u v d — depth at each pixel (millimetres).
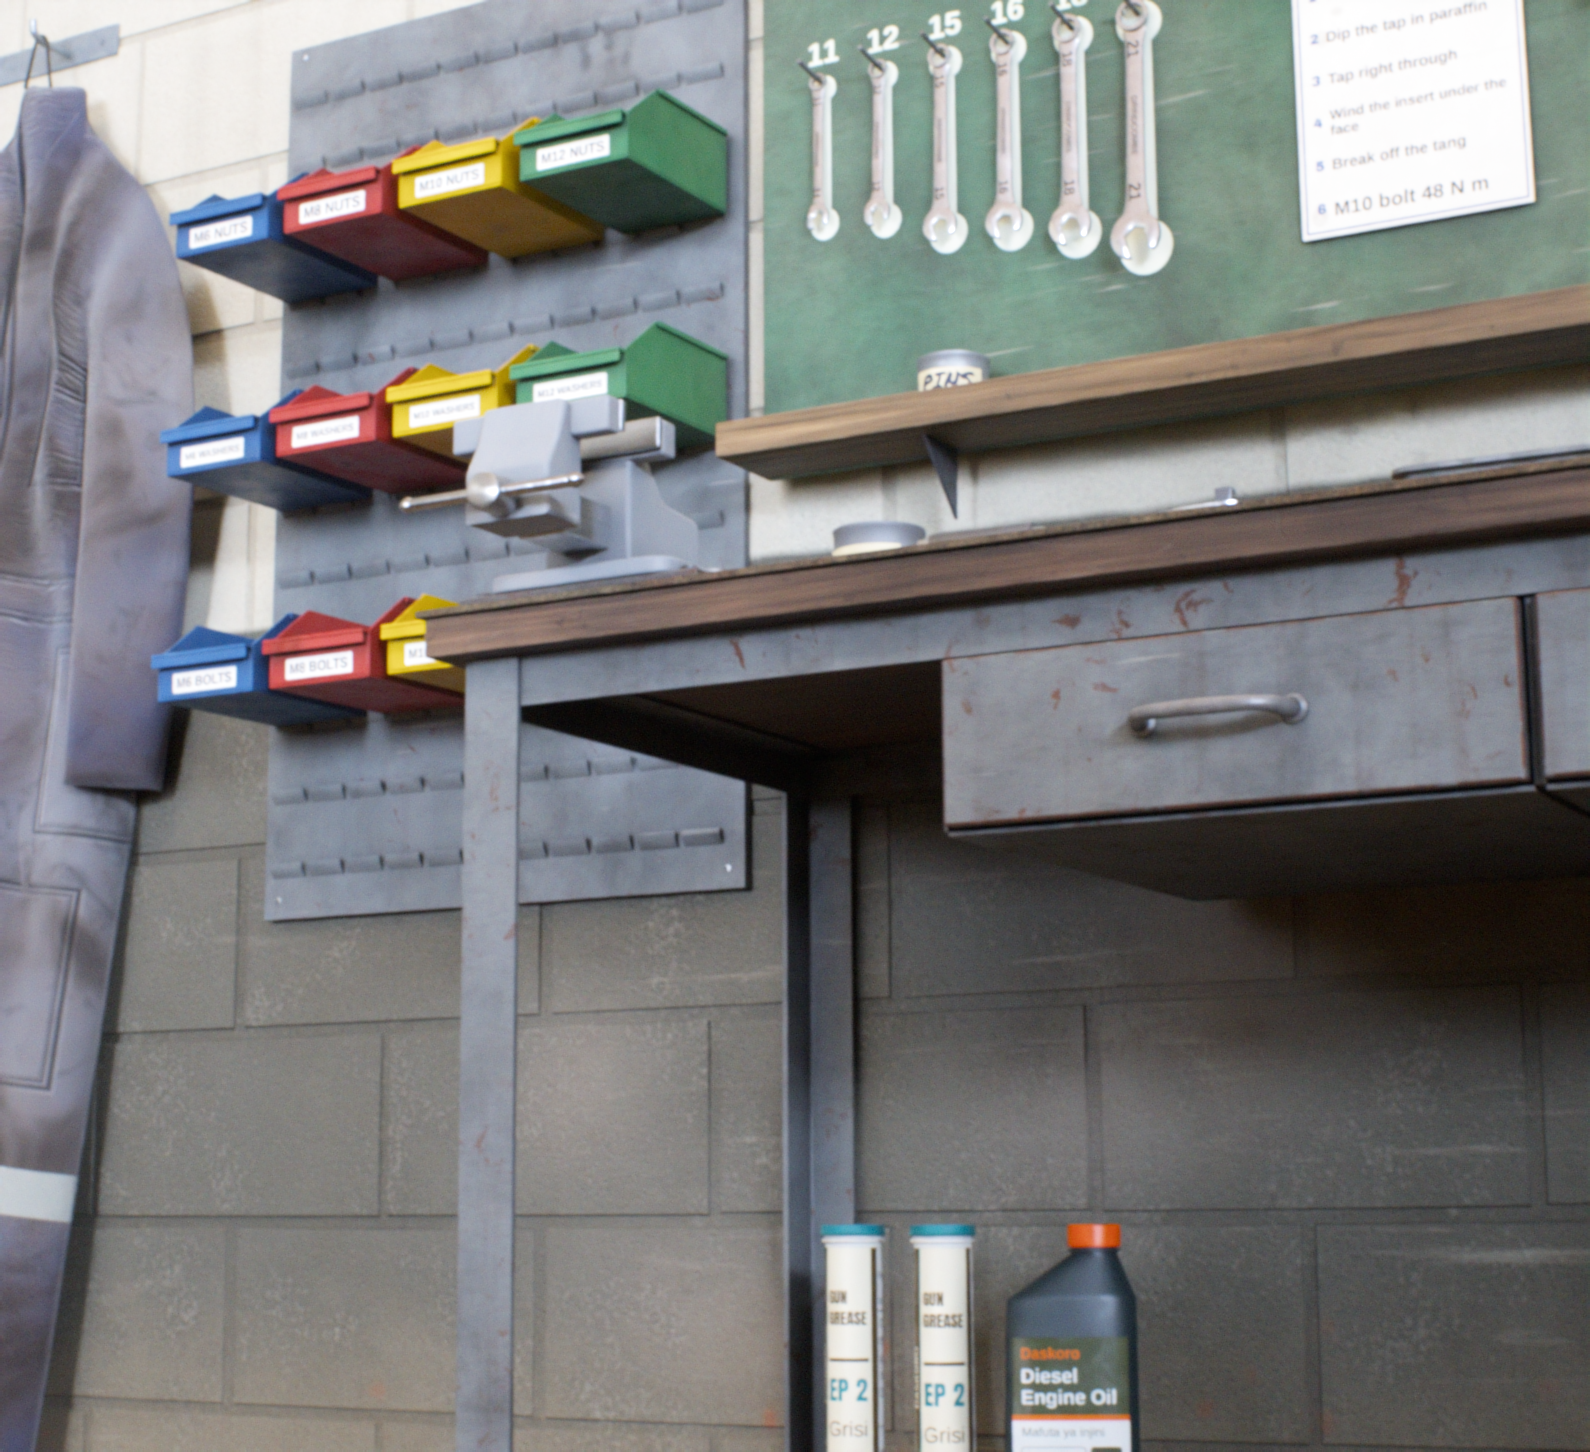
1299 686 1882
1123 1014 2522
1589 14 2414
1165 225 2583
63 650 3131
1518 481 1807
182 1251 3008
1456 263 2439
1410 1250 2360
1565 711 1791
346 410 2801
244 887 3047
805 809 2694
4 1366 2995
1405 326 2354
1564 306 2289
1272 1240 2420
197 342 3209
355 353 3066
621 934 2797
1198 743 1912
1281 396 2483
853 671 2282
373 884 2939
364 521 3022
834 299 2747
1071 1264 2274
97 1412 3031
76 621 3093
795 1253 2597
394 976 2925
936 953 2623
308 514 3062
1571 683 1792
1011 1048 2570
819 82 2786
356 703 2888
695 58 2904
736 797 2739
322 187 2849
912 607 2044
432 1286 2841
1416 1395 2338
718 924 2744
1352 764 1856
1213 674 1914
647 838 2773
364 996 2941
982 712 1996
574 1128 2787
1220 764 1901
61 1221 3028
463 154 2764
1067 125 2632
